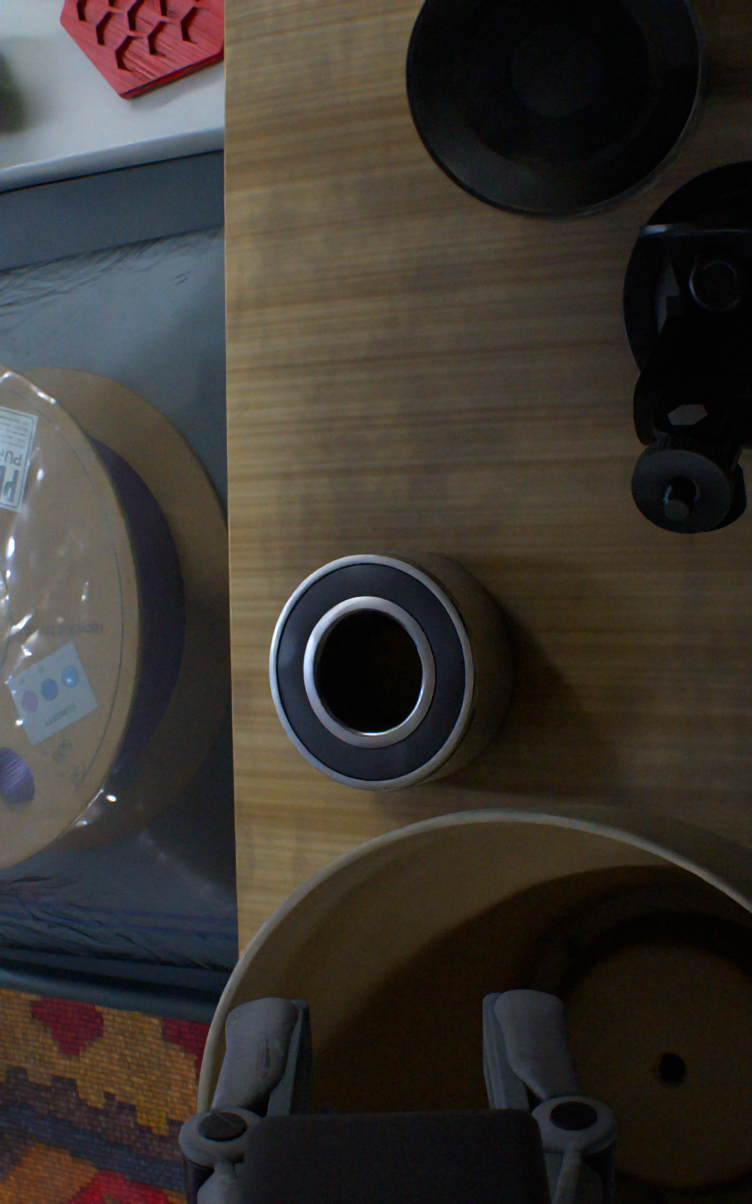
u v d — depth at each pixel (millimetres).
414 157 438
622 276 410
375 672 450
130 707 571
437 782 442
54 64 660
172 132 631
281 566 463
